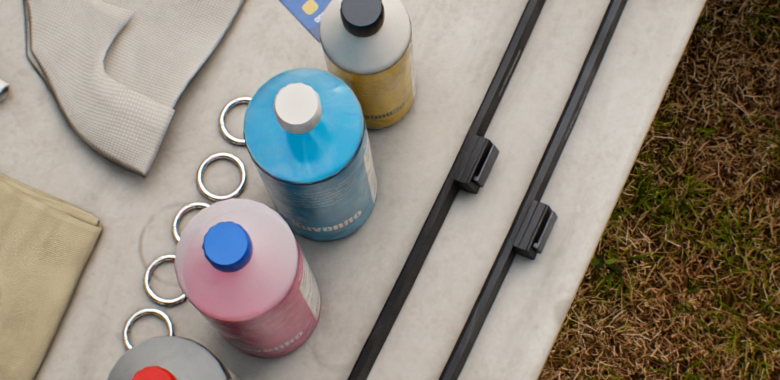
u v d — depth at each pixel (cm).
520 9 122.6
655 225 193.2
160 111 118.4
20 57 123.0
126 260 118.2
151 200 119.4
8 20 123.9
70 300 117.5
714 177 194.6
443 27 122.4
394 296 115.1
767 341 188.8
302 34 122.7
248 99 120.8
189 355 96.3
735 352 188.9
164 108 118.5
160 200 119.4
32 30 123.0
